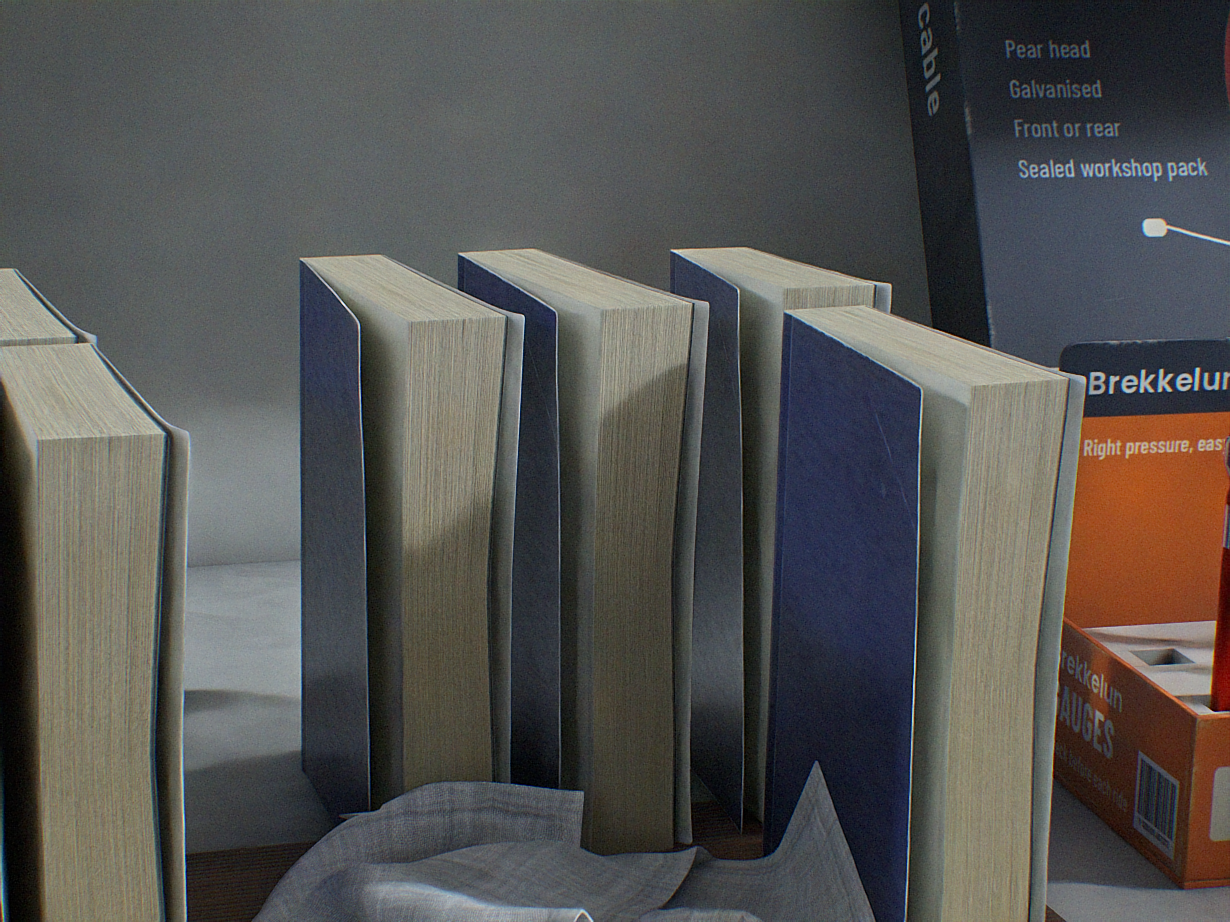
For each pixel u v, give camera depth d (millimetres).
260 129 1179
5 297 840
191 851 898
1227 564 898
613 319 845
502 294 893
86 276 1171
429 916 776
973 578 767
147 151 1166
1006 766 787
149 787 699
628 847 889
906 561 768
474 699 856
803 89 1249
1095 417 968
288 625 1133
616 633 870
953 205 1169
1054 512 773
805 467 839
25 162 1152
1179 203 1167
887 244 1280
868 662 801
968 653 772
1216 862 887
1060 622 783
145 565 684
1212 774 879
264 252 1192
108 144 1161
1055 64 1165
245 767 974
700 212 1248
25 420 690
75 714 688
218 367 1198
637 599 870
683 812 898
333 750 906
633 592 869
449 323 824
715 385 916
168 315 1186
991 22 1162
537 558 879
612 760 879
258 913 821
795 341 842
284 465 1217
